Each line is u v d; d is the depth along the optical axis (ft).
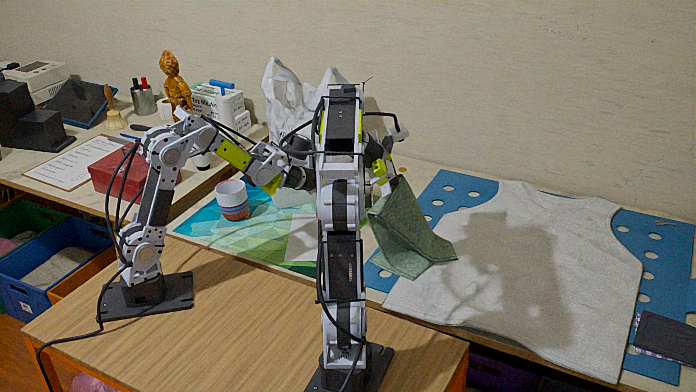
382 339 4.282
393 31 5.966
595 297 4.548
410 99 6.240
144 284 4.492
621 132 5.396
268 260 5.092
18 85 6.727
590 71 5.272
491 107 5.863
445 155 6.363
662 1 4.764
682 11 4.733
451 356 4.130
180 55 7.457
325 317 3.701
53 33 8.380
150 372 4.094
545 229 5.290
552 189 5.893
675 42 4.858
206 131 4.276
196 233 5.450
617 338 4.200
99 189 6.065
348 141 3.690
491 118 5.918
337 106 3.800
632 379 3.935
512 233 5.256
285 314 4.525
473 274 4.815
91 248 9.022
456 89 5.946
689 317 4.388
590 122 5.483
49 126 6.767
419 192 5.922
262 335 4.351
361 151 3.392
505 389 6.418
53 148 6.822
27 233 9.270
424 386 3.923
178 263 5.080
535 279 4.741
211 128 4.300
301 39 6.515
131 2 7.419
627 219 5.403
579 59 5.267
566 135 5.646
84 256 8.591
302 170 5.070
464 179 6.067
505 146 5.991
